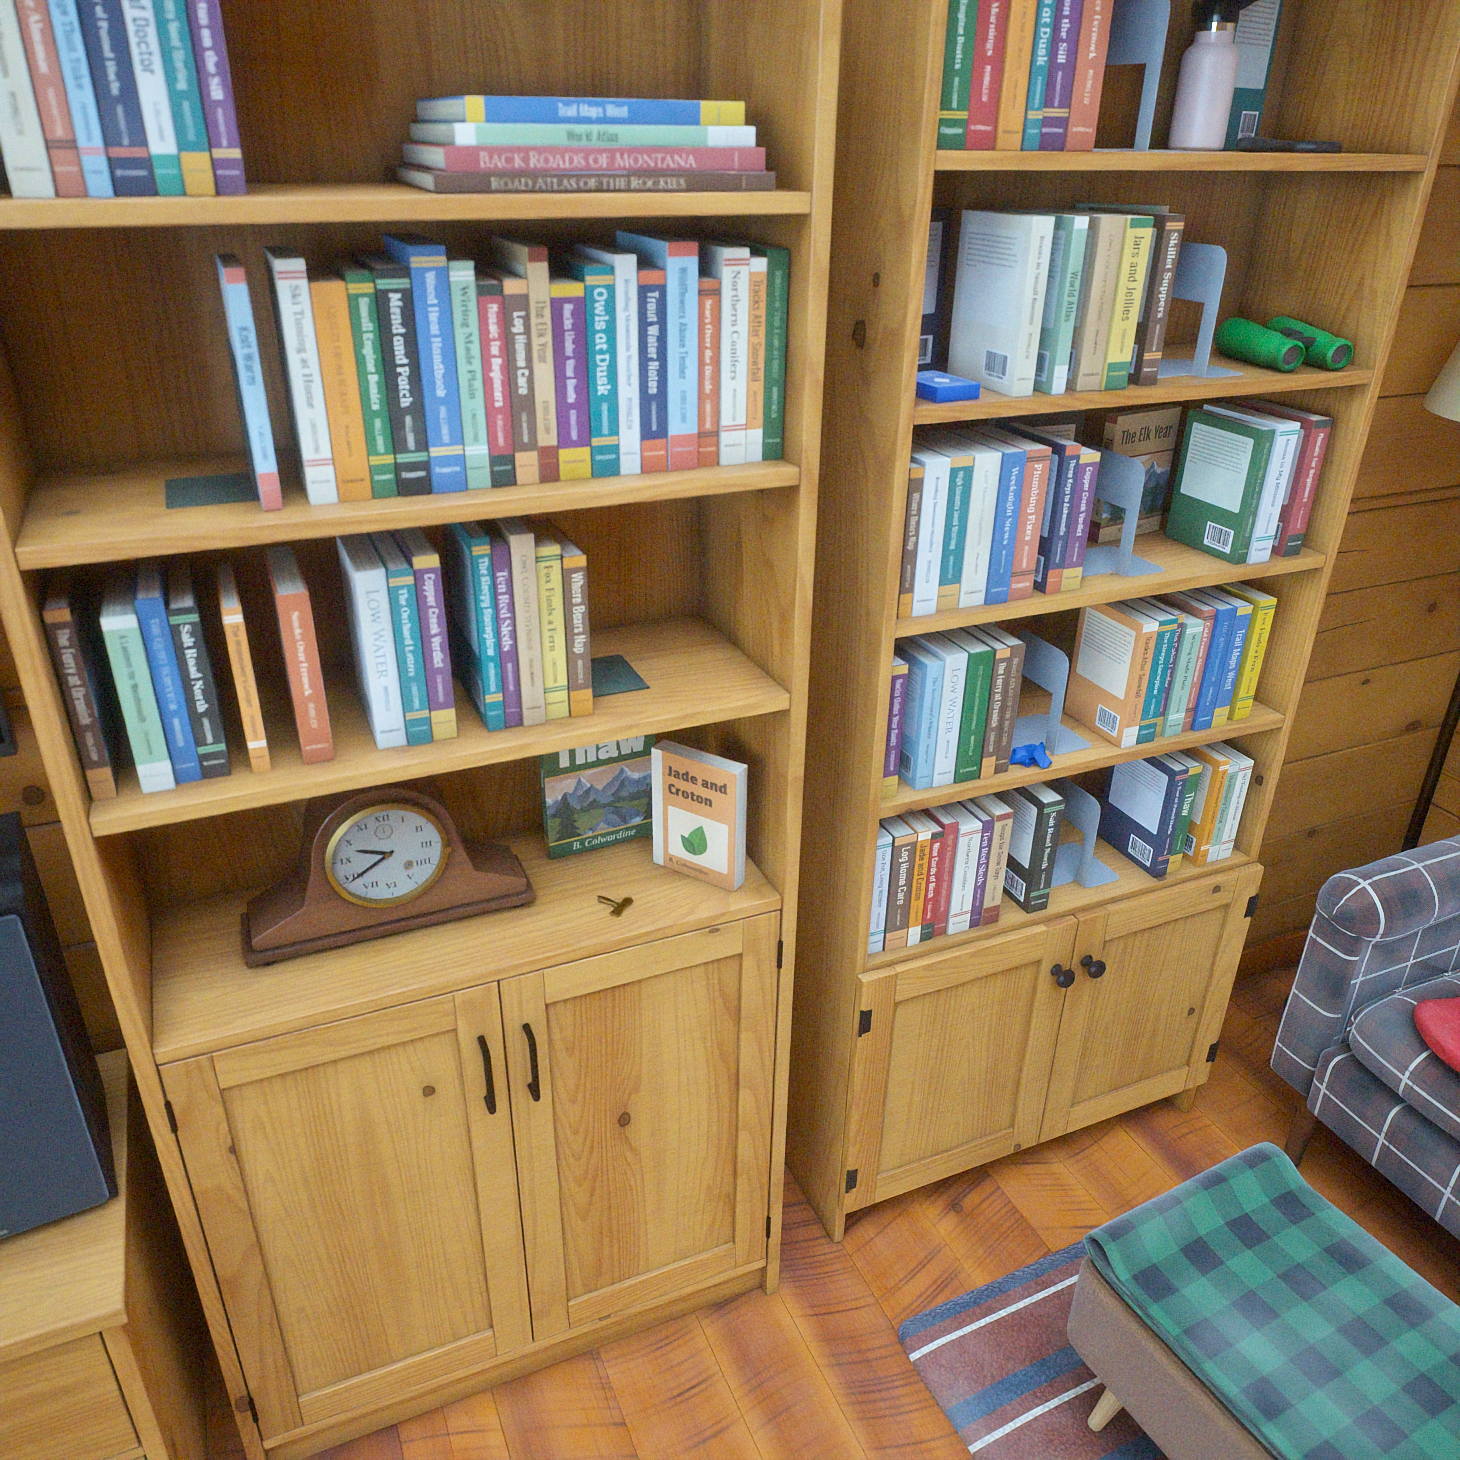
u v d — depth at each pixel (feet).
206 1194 4.626
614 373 4.009
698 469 4.266
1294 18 5.508
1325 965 6.478
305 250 4.213
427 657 4.182
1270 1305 4.961
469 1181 5.192
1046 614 6.482
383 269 3.587
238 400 3.873
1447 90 4.932
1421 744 8.526
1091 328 4.797
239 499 3.842
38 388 4.066
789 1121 6.997
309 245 4.212
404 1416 5.725
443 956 4.780
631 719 4.513
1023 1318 6.251
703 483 4.178
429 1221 5.199
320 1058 4.569
